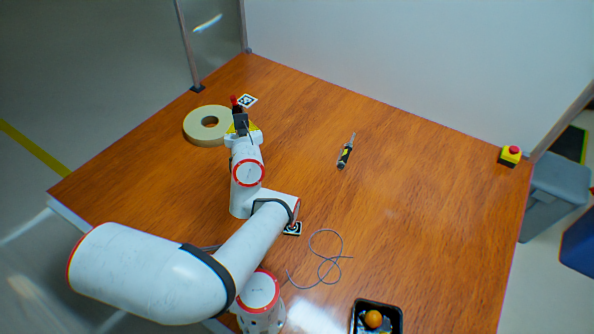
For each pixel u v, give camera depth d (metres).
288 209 0.813
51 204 1.258
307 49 1.732
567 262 1.945
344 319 1.009
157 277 0.461
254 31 1.850
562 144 2.625
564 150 2.582
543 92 1.260
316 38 1.658
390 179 1.365
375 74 1.608
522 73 1.257
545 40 1.151
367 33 1.493
